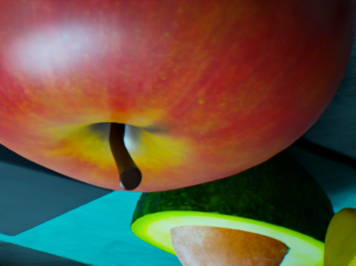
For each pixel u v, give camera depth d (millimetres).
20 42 137
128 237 536
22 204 269
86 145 160
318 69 142
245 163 155
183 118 143
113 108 142
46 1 134
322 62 142
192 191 307
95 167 164
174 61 134
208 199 304
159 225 330
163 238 348
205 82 137
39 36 136
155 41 133
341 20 143
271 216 302
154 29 132
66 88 139
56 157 162
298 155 343
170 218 318
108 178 166
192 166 156
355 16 149
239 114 142
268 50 135
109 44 133
